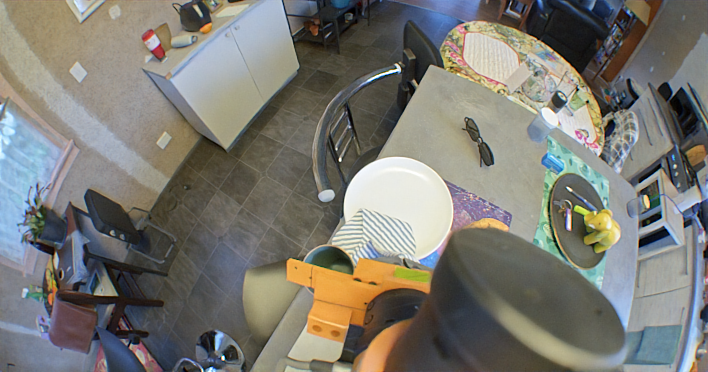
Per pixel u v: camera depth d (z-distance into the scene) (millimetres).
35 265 479
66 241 652
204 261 1339
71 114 660
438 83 624
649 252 587
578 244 395
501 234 67
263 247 1368
